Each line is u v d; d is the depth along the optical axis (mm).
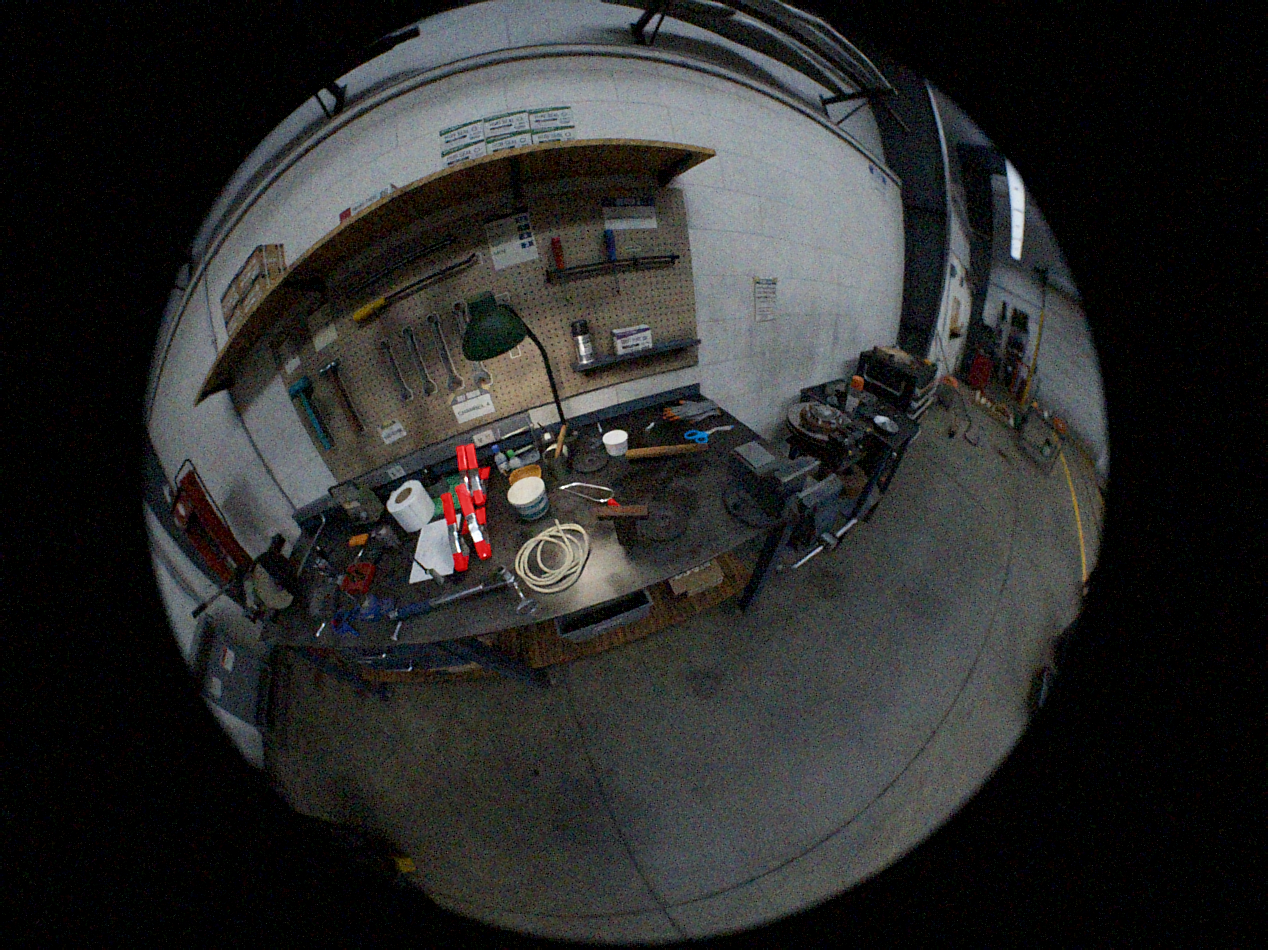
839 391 1185
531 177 526
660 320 989
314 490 787
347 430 749
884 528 1330
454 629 481
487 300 431
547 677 1044
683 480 785
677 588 1097
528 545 661
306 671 696
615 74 313
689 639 1159
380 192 293
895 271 1181
